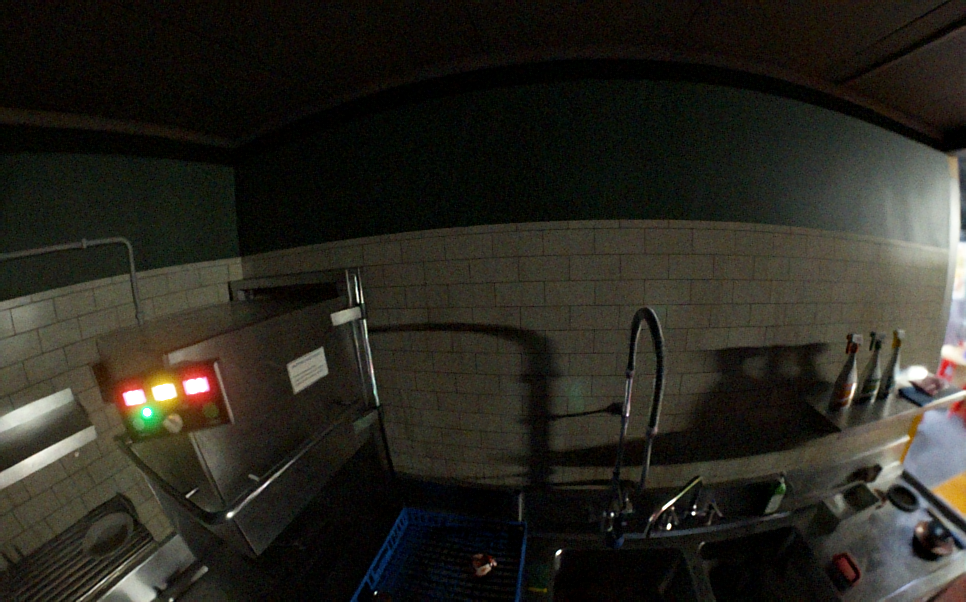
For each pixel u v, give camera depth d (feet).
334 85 2.810
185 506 1.339
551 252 2.958
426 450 3.819
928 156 1.254
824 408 2.196
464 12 1.907
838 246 2.142
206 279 3.333
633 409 3.106
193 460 1.455
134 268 2.261
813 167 2.058
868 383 1.901
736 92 2.133
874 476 2.095
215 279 3.478
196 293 3.182
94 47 0.724
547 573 2.738
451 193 3.041
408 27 2.038
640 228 2.715
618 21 1.919
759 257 2.463
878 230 1.887
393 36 2.137
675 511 3.152
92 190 1.632
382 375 3.701
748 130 2.203
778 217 2.316
